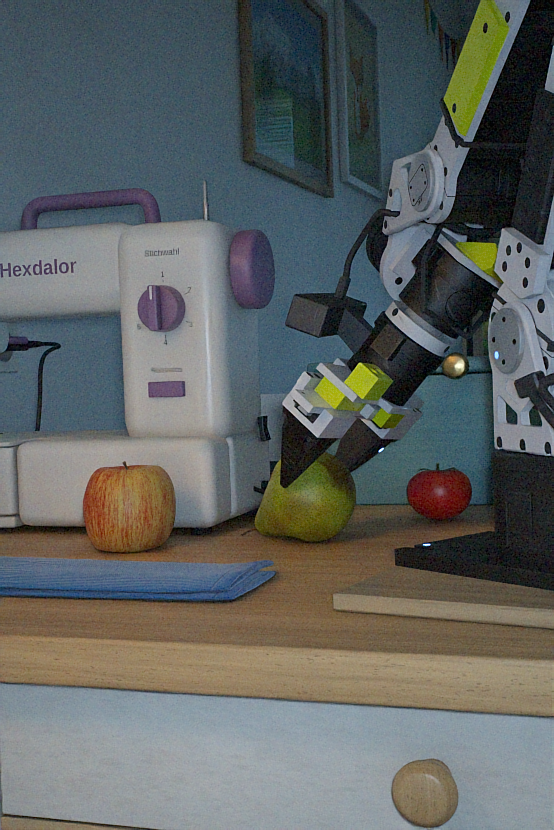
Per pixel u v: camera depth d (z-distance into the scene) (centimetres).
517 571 67.6
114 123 172.8
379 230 94.4
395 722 61.5
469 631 61.2
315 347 272.1
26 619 68.4
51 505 102.4
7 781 69.5
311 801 63.3
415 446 113.2
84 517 92.1
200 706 65.1
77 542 97.7
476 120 76.2
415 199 83.2
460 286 85.2
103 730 67.2
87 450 101.0
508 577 68.1
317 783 63.1
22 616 69.2
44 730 68.5
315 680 58.8
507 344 70.9
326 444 87.9
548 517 68.4
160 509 90.9
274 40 244.0
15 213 145.4
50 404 152.7
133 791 66.8
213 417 101.0
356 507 113.5
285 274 251.1
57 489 102.1
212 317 100.7
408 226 86.6
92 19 166.8
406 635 60.9
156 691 65.9
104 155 169.4
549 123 65.9
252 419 107.6
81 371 161.1
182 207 197.0
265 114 237.3
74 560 82.1
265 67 237.9
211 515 97.9
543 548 68.8
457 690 56.4
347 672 58.2
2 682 69.2
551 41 72.5
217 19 215.0
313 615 66.4
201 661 60.8
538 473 68.6
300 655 59.0
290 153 253.1
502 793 59.8
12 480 103.9
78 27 162.7
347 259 92.1
